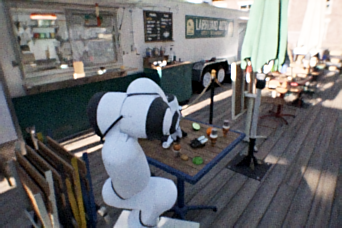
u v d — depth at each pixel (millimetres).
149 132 492
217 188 2094
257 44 1838
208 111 4193
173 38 4555
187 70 4424
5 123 2439
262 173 2283
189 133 1610
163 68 3852
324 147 2773
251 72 2934
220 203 1905
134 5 2771
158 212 692
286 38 1779
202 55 5543
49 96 2903
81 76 2843
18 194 2063
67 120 3174
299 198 1928
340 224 1643
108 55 3753
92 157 2689
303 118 3734
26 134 2784
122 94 526
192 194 2024
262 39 1808
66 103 3106
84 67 3209
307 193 1985
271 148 2794
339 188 2031
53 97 2946
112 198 675
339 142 2886
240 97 2737
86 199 1008
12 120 2482
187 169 1180
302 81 3225
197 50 5324
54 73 2846
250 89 3000
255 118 2198
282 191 2023
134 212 764
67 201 921
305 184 2105
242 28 7651
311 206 1870
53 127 3037
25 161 972
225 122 1489
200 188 2101
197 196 1997
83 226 1016
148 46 4070
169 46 4516
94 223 1064
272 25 1750
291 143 2901
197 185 2145
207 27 5424
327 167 2358
